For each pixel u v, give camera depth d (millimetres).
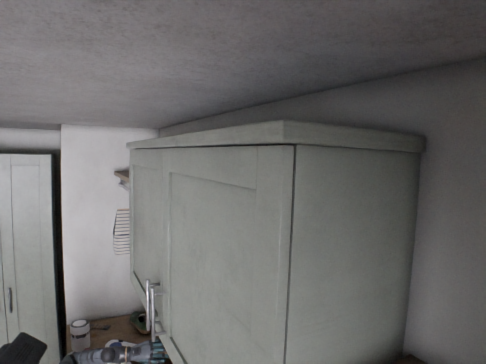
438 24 365
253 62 569
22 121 1758
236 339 554
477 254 480
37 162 2001
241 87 785
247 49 498
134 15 376
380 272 534
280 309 435
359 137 464
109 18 384
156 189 1039
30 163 1981
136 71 646
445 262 526
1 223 1922
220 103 1041
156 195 1040
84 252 2024
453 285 513
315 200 447
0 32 421
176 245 854
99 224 2059
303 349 461
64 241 1960
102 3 343
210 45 484
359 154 484
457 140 508
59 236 2534
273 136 409
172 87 803
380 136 488
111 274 2118
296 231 435
